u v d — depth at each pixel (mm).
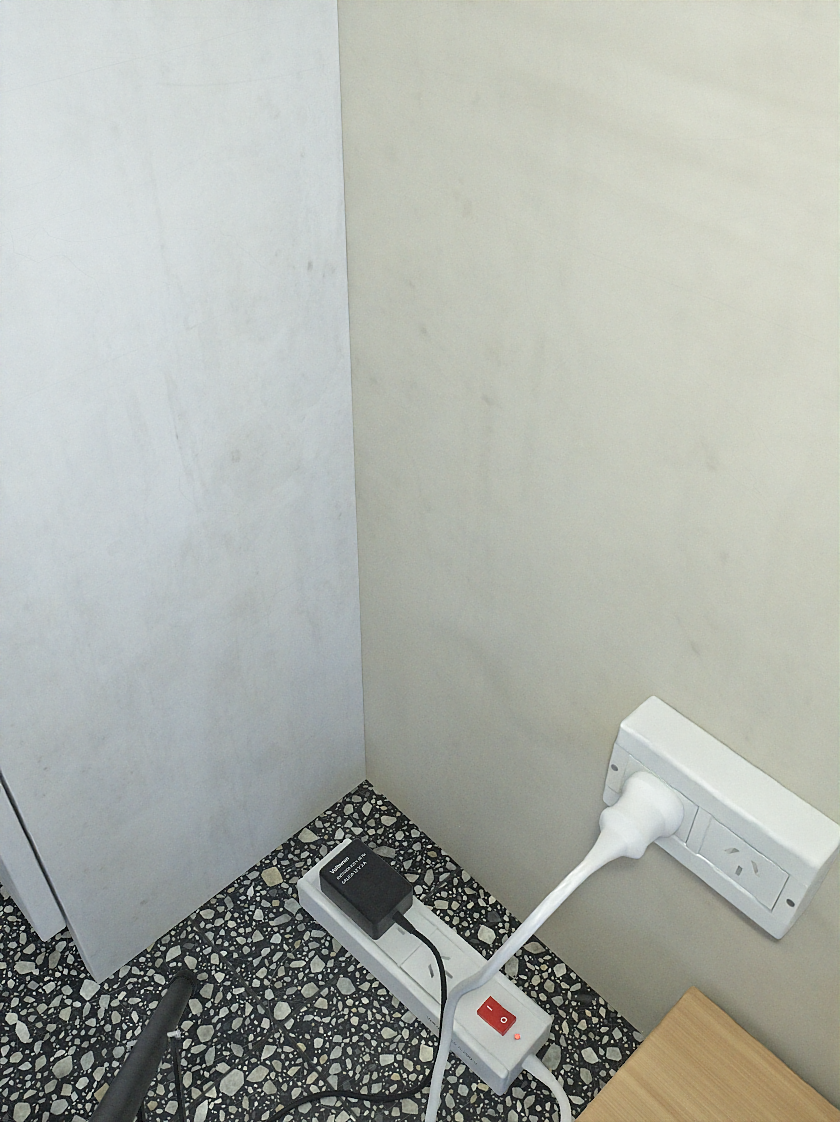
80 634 564
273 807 809
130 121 432
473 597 630
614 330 444
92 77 411
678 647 511
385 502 653
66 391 477
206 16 432
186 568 597
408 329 551
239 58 453
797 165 349
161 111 439
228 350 534
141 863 719
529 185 441
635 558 504
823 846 476
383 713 807
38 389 466
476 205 470
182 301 498
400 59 462
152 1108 699
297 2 459
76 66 404
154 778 679
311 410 603
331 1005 752
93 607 560
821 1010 566
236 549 619
